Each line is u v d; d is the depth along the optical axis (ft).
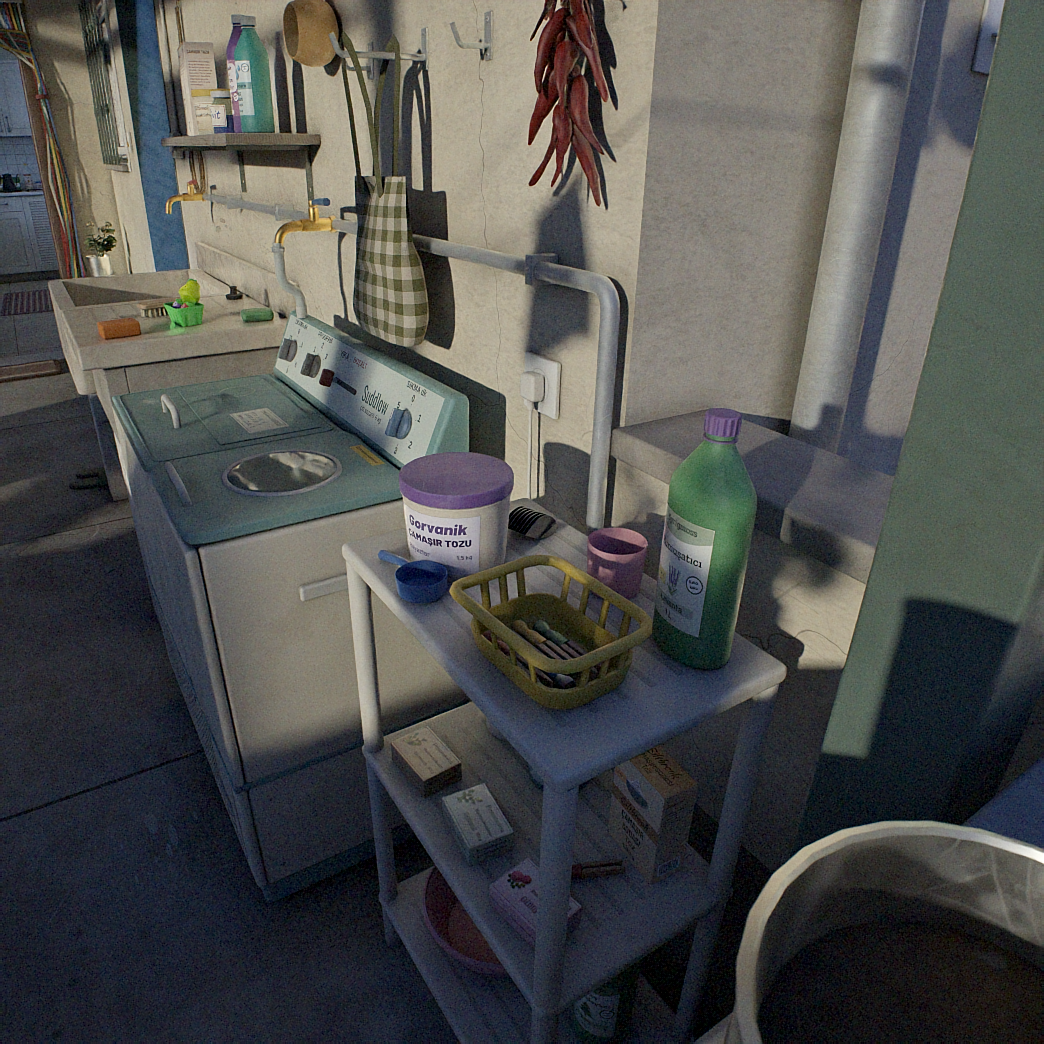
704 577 2.275
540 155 3.299
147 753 5.641
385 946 4.310
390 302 4.080
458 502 2.703
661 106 2.724
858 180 3.157
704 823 3.427
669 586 2.398
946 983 0.678
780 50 2.922
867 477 2.810
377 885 4.682
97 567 8.109
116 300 8.990
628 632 2.612
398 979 4.132
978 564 1.431
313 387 5.011
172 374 6.242
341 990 4.062
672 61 2.672
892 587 1.605
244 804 3.949
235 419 4.661
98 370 6.457
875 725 1.722
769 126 3.047
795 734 2.826
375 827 3.851
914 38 2.913
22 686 6.281
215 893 4.582
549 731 2.160
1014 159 1.208
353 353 4.613
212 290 8.365
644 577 2.953
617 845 3.147
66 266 15.398
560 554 3.105
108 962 4.136
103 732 5.824
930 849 0.716
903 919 0.745
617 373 3.215
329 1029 3.866
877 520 2.476
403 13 3.987
